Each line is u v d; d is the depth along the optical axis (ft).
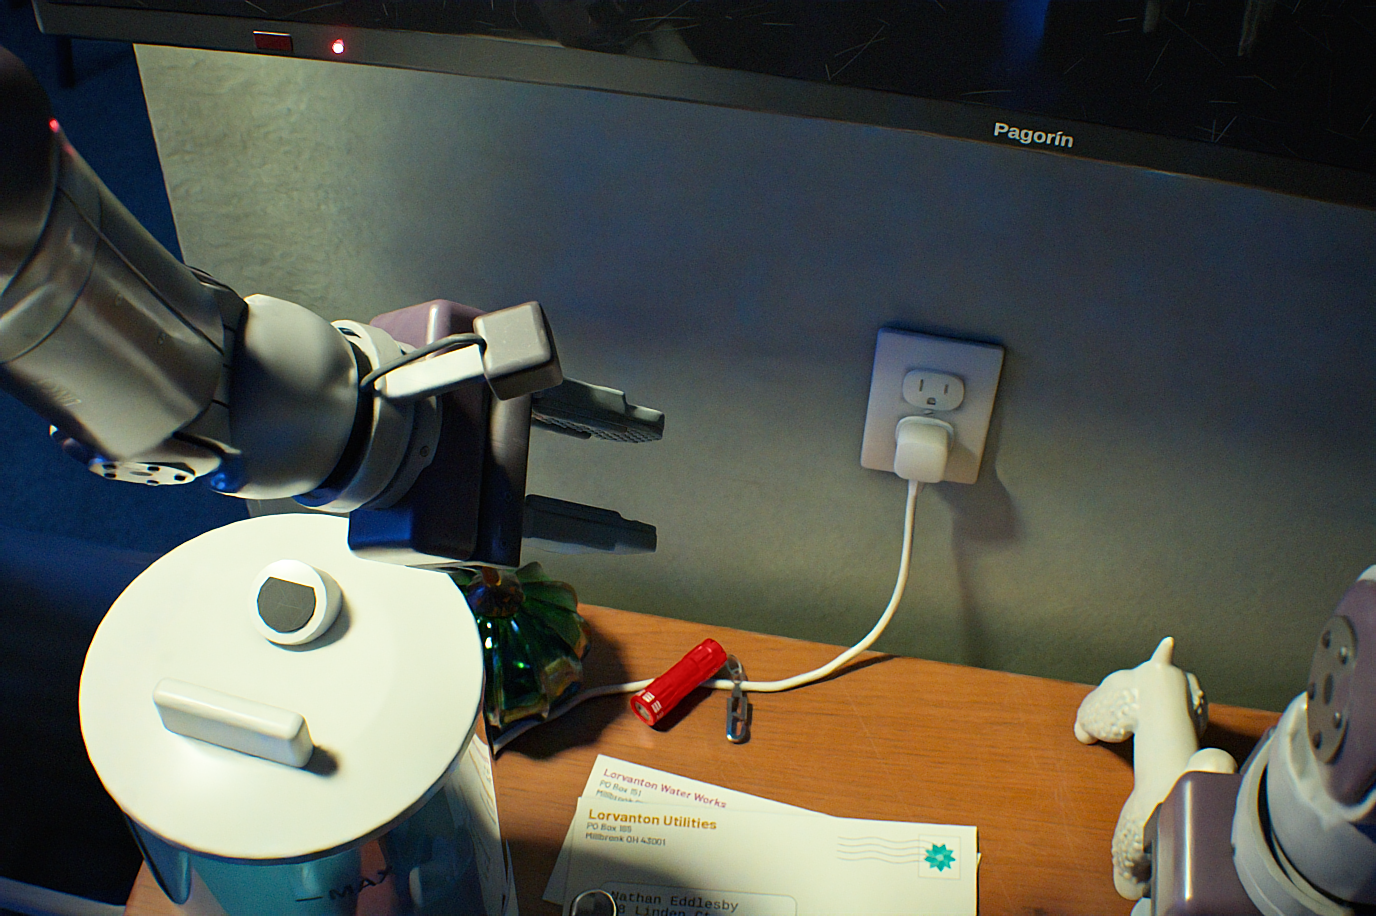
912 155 2.799
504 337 1.870
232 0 2.376
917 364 3.131
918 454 3.214
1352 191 2.249
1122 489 3.296
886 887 3.278
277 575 2.477
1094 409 3.150
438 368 1.943
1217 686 3.710
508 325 1.874
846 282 3.038
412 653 2.483
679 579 3.783
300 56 2.439
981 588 3.607
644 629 3.685
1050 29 2.164
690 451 3.458
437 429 2.047
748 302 3.121
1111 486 3.296
